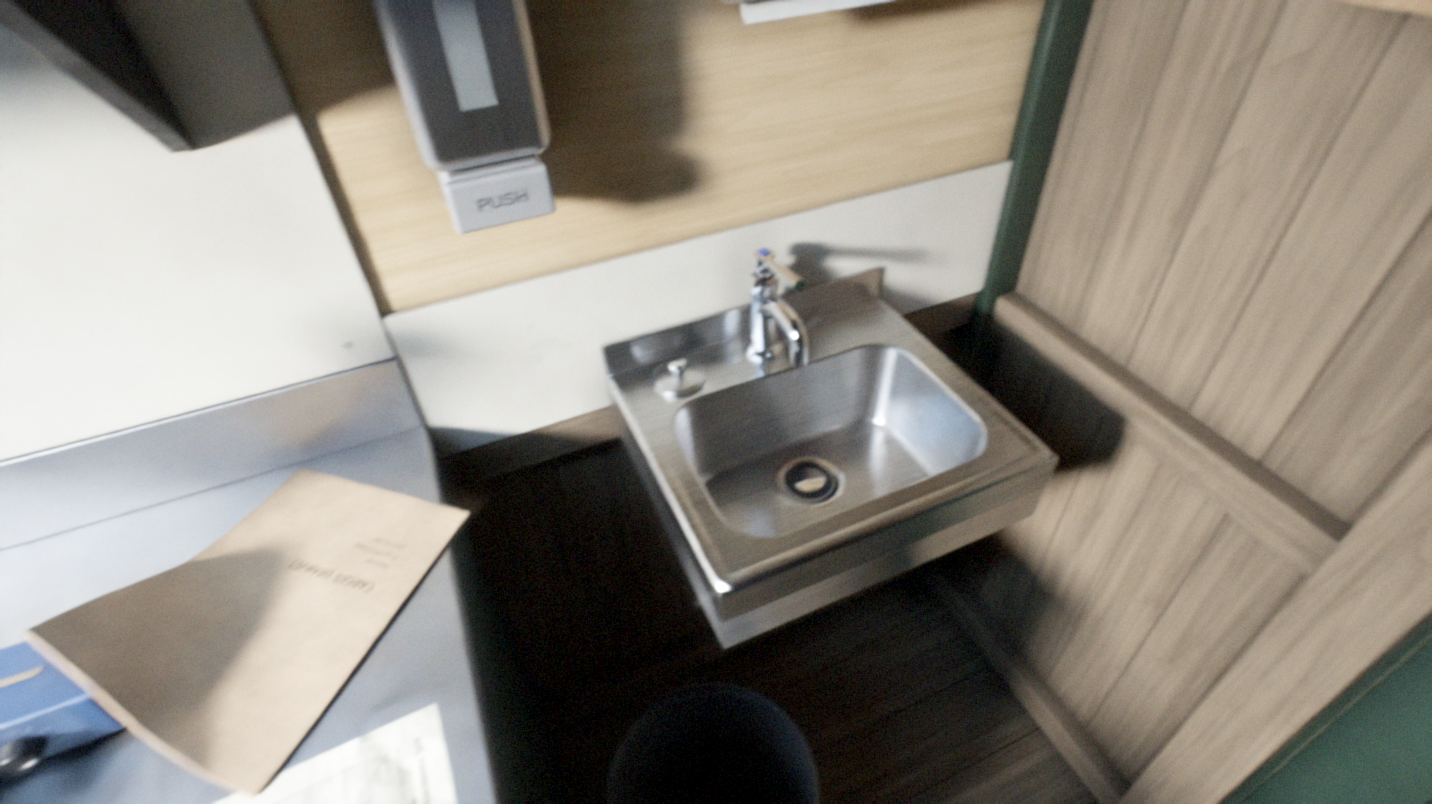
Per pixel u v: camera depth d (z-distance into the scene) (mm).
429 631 640
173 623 618
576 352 876
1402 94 631
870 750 1397
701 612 1424
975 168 971
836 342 947
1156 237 882
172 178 605
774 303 849
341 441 812
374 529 724
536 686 1343
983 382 1247
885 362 951
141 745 575
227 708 582
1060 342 1029
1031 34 884
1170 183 845
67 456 701
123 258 625
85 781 557
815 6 667
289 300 702
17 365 642
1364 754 836
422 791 538
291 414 768
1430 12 574
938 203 974
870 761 1381
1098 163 926
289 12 579
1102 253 962
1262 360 806
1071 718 1306
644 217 816
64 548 728
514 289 793
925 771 1364
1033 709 1358
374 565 690
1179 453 897
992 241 1062
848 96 831
